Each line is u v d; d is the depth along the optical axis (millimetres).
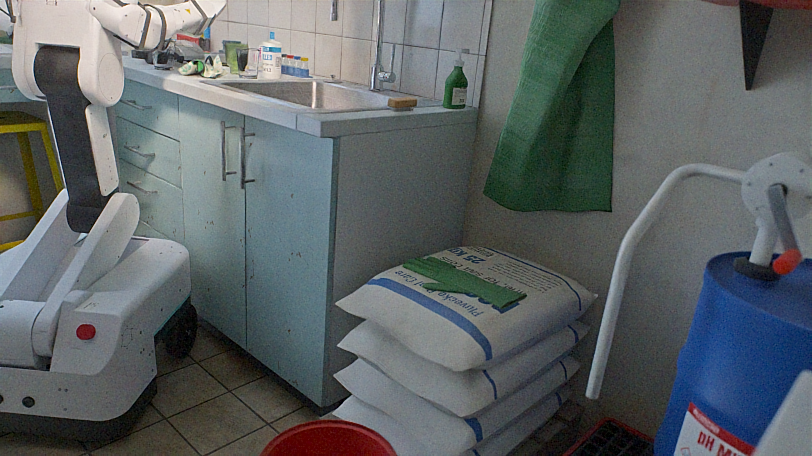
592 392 1130
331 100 1979
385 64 1948
